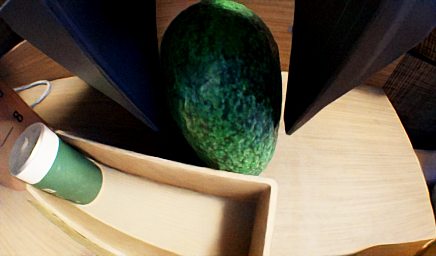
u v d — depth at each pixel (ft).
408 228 0.240
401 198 0.287
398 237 0.235
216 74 0.200
